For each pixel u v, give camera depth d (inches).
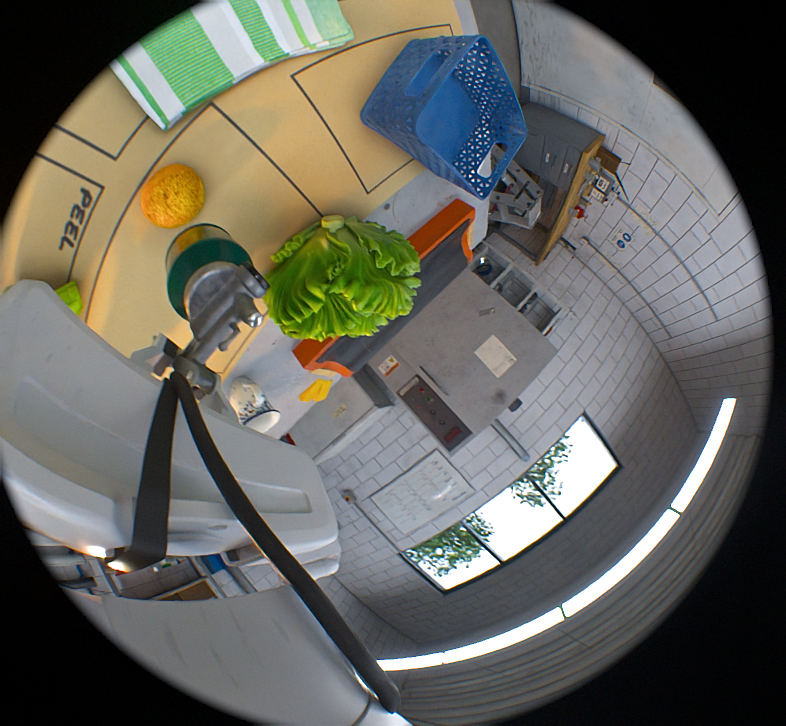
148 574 30.99
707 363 28.74
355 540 105.79
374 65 5.43
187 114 3.47
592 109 20.92
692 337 36.31
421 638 73.31
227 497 2.03
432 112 9.41
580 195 55.48
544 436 85.25
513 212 94.88
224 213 8.48
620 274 66.92
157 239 6.74
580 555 59.55
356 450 115.17
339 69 5.10
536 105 36.20
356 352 27.18
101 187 2.81
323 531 3.87
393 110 6.76
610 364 77.01
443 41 3.42
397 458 107.66
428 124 10.21
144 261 6.85
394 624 83.03
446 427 68.95
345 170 10.83
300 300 10.20
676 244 27.77
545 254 87.98
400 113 6.58
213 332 4.27
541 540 74.07
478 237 28.92
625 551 40.39
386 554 98.44
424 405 72.52
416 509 98.61
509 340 64.36
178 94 2.23
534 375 60.02
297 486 4.48
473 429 63.96
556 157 40.02
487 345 66.54
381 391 110.57
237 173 7.34
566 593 48.74
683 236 22.56
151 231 6.23
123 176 3.39
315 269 10.19
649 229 37.15
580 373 83.19
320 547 3.86
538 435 86.44
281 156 8.01
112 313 6.72
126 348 8.50
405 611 84.45
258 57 2.71
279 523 3.09
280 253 11.02
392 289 11.49
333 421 93.38
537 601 58.48
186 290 4.28
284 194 9.89
